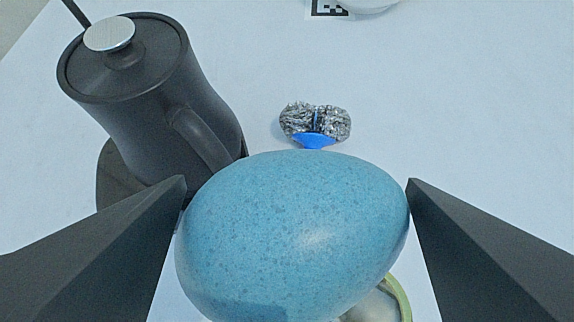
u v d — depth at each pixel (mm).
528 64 462
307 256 67
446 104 434
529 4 531
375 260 72
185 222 82
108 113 226
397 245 77
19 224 382
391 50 496
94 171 415
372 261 72
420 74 466
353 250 69
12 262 50
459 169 382
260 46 521
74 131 452
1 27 980
